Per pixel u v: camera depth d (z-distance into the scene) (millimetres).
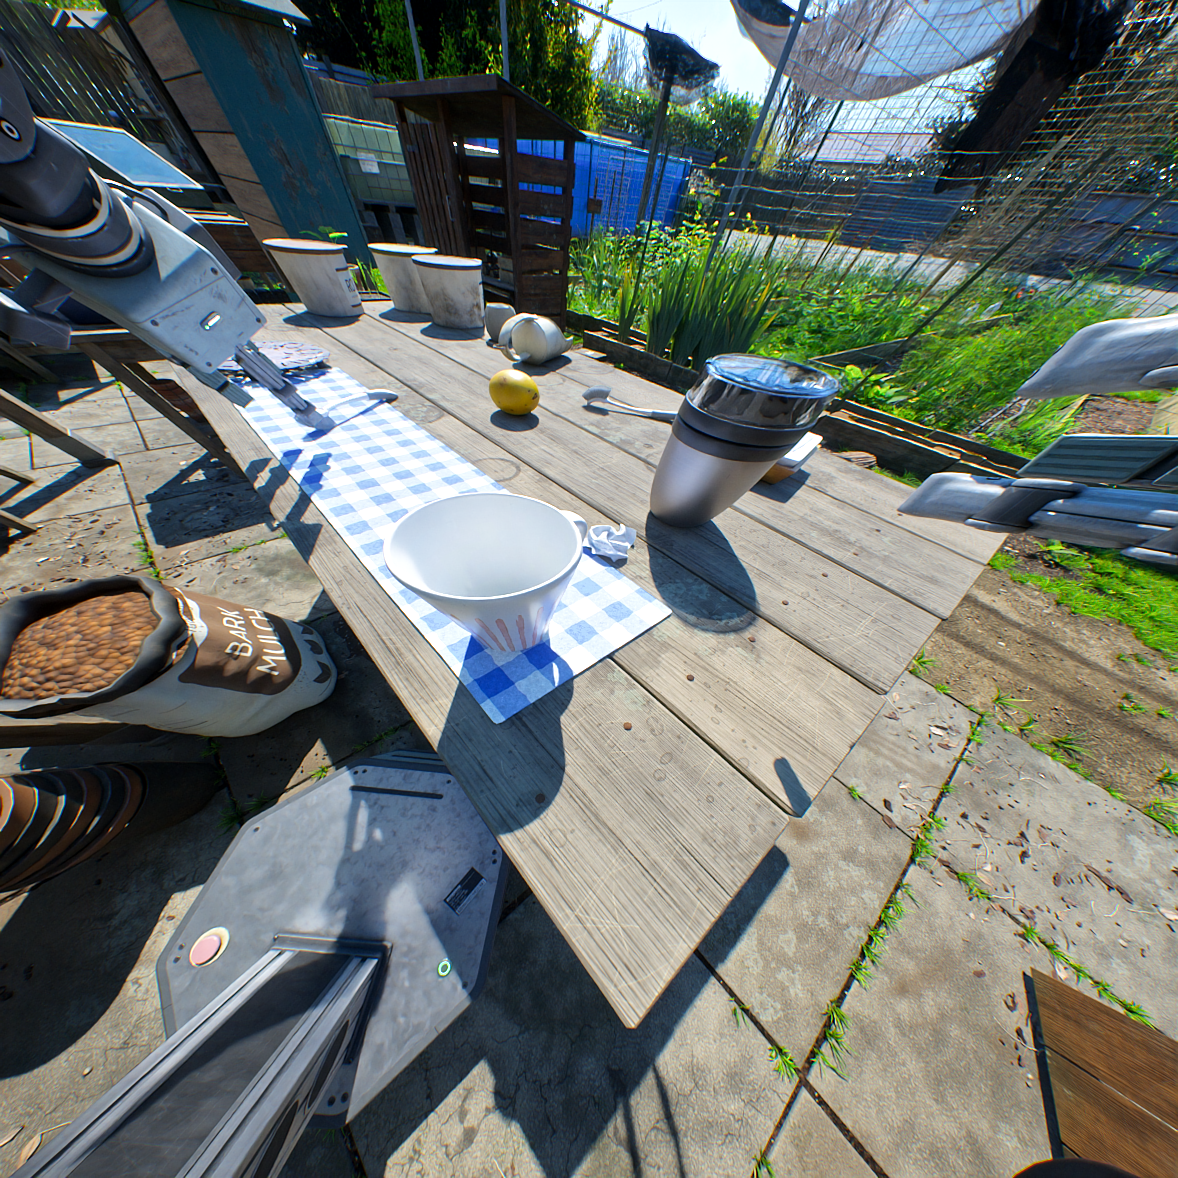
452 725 200
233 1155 237
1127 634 1277
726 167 10157
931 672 1091
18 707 427
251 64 1025
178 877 640
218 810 710
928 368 2431
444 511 147
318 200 1304
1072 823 831
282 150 1174
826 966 635
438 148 2248
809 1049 570
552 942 625
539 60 6158
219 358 229
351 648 970
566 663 229
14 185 136
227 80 1025
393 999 420
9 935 578
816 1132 517
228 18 956
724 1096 531
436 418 453
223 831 689
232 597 1052
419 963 441
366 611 246
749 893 695
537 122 1968
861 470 457
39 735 568
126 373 1014
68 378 1895
